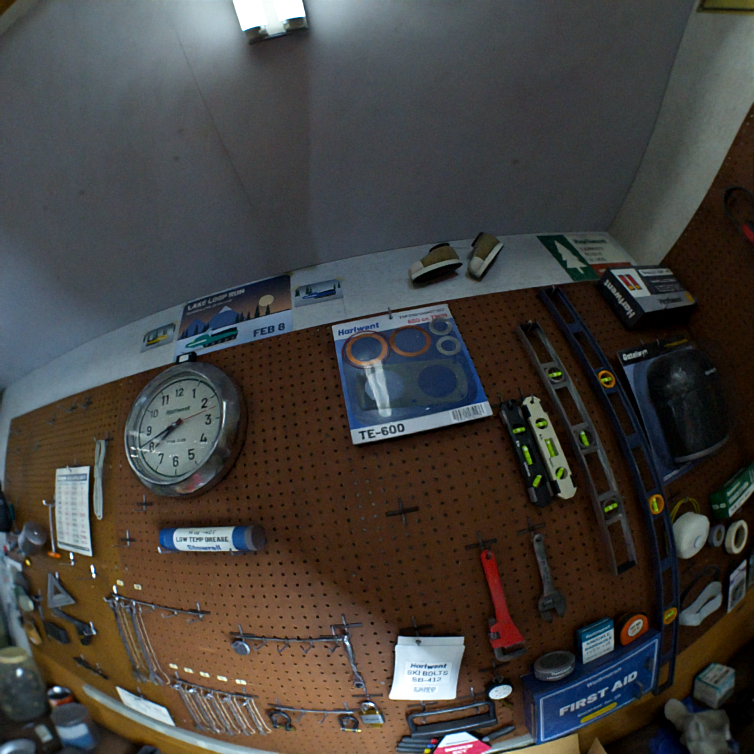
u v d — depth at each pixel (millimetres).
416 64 335
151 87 243
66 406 709
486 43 266
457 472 525
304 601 436
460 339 607
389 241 822
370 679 345
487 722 223
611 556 360
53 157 251
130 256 628
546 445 498
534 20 171
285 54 278
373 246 831
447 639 360
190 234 638
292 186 593
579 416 541
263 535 494
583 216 776
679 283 571
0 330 579
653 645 204
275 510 524
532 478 501
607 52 190
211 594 445
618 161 539
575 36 180
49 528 505
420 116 464
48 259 491
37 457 629
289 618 420
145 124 321
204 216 603
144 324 849
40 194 310
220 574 466
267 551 508
